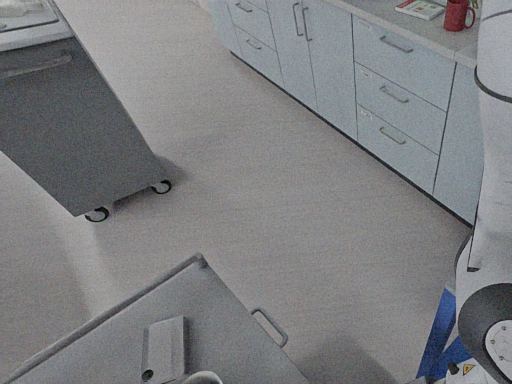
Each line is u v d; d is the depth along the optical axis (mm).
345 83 1920
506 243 398
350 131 2152
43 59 1351
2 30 1240
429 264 1729
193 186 2076
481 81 283
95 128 1586
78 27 3452
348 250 1783
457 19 1323
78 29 3424
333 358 1442
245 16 2396
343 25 1675
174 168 2176
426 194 2006
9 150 1455
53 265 1733
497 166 373
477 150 1456
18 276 1696
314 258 1753
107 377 588
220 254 1769
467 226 1877
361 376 1397
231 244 1808
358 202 1990
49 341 1496
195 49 3183
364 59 1691
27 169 1530
